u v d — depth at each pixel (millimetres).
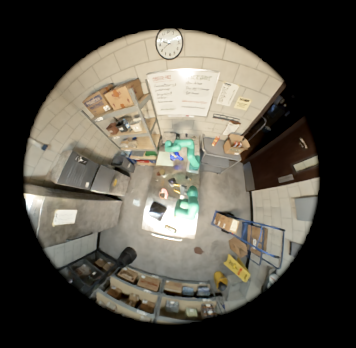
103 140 1629
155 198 1006
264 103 489
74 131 890
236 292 703
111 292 586
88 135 1201
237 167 1961
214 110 841
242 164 1977
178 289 876
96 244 1401
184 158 1181
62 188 816
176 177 1084
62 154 705
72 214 630
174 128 1303
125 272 1049
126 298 628
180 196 984
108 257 1252
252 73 299
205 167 1891
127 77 527
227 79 448
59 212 473
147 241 1518
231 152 1119
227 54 246
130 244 1498
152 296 676
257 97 476
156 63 417
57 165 629
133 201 1888
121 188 1657
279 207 799
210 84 545
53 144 598
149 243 1498
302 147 424
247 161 1790
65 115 642
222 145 1254
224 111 809
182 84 605
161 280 1035
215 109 823
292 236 436
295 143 523
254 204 1421
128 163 1869
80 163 822
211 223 1544
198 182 1030
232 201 1661
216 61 329
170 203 967
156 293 726
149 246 1471
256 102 530
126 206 1857
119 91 450
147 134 979
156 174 1127
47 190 471
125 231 1623
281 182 784
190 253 1348
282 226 649
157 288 846
